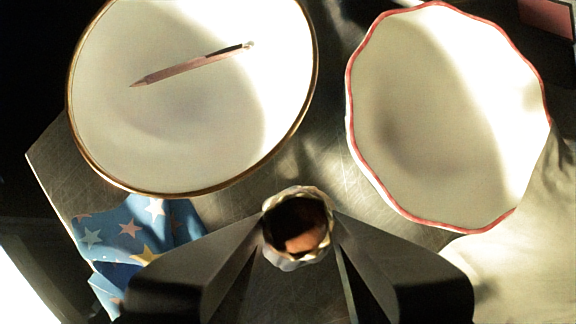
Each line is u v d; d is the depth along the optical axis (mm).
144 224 338
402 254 86
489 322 322
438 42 340
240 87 357
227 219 352
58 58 1368
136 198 340
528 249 269
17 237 415
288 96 313
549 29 370
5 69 1376
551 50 376
